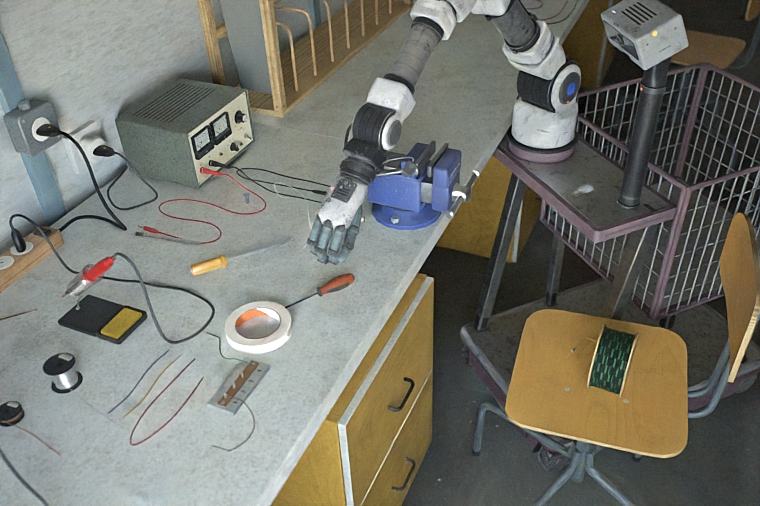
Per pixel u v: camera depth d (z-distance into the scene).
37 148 1.437
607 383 1.459
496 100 1.942
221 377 1.176
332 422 1.431
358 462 1.553
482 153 1.720
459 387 2.330
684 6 5.020
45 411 1.133
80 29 1.547
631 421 1.460
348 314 1.285
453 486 2.039
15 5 1.390
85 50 1.573
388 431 1.712
